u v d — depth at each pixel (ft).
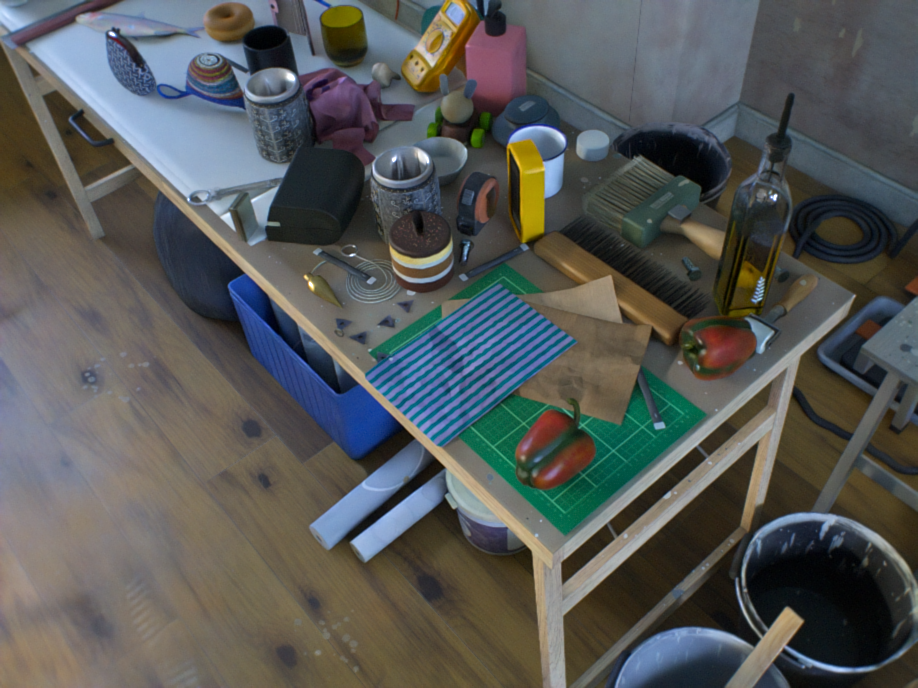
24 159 8.960
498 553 5.866
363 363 3.855
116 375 7.079
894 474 6.134
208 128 5.008
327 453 6.496
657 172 4.380
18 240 8.178
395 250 3.965
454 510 6.138
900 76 7.041
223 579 5.900
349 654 5.530
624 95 8.100
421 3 9.792
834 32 7.277
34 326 7.471
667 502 4.234
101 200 8.482
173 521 6.202
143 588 5.890
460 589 5.766
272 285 4.192
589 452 3.297
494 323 3.935
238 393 6.896
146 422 6.765
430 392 3.717
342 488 6.299
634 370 3.710
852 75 7.358
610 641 5.494
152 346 7.256
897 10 6.777
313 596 5.789
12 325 7.492
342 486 6.310
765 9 7.661
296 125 4.634
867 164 7.700
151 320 7.443
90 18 5.630
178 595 5.844
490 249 4.266
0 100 9.659
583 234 4.281
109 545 6.108
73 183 7.616
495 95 4.820
